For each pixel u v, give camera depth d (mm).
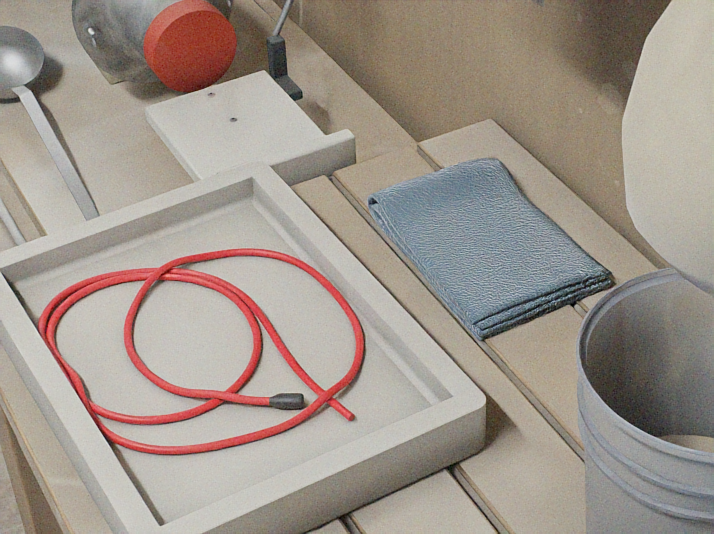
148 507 1155
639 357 1130
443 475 1205
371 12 1806
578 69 1419
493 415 1255
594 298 1365
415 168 1534
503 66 1551
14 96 1858
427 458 1188
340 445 1197
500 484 1195
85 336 1312
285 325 1312
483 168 1471
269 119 1647
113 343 1303
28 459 1272
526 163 1532
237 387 1246
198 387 1256
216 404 1234
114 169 1755
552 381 1284
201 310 1332
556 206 1474
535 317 1346
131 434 1217
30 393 1290
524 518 1167
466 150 1554
